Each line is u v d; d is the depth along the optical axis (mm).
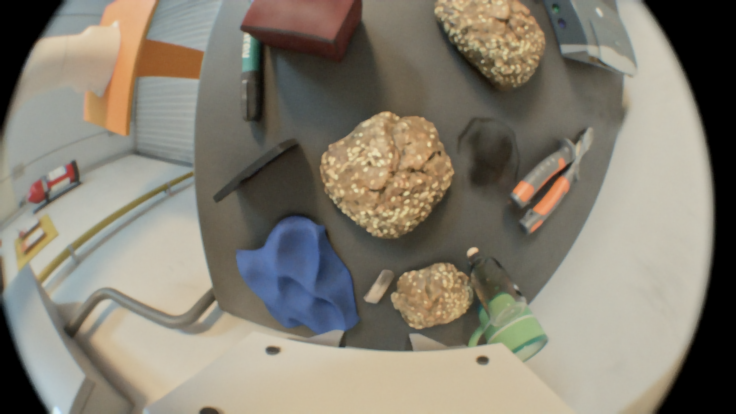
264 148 185
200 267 428
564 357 168
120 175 623
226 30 124
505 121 155
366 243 228
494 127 160
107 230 351
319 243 209
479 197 195
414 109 162
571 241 213
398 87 154
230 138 180
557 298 239
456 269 226
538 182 154
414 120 157
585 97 116
